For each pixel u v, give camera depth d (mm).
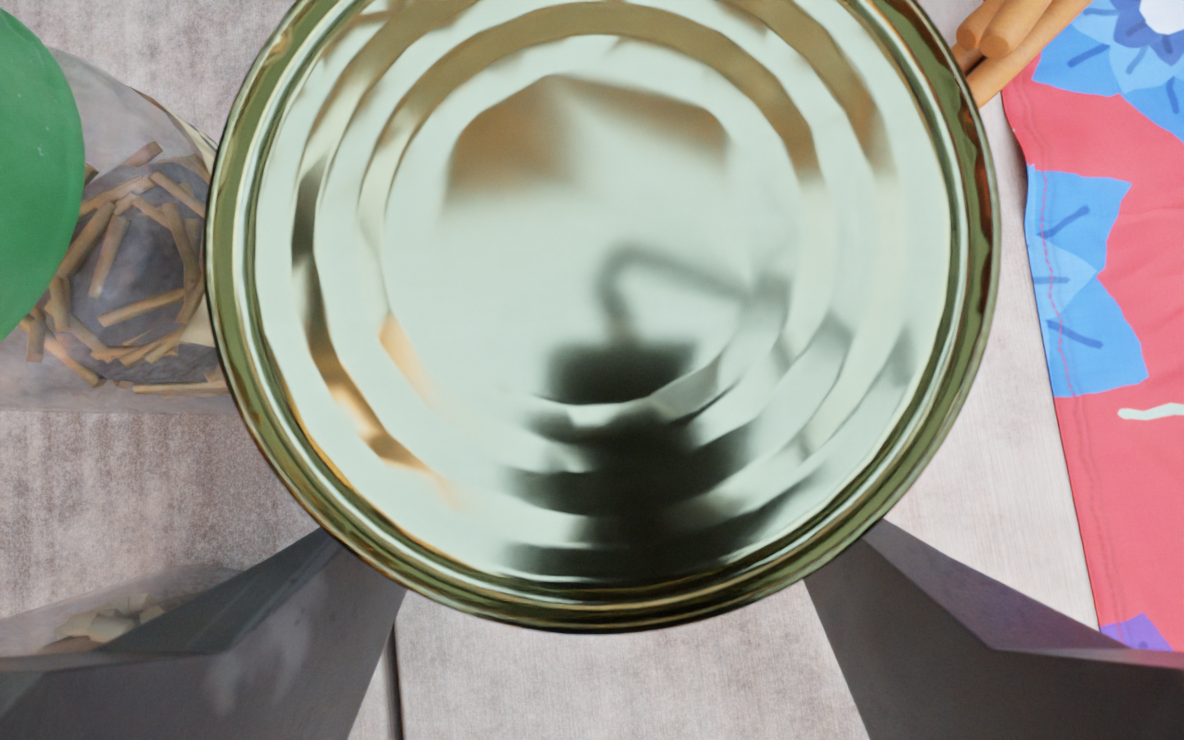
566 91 79
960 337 72
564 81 79
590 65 79
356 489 74
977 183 72
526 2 80
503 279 77
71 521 193
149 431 194
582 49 79
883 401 72
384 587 105
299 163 79
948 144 75
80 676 52
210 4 208
